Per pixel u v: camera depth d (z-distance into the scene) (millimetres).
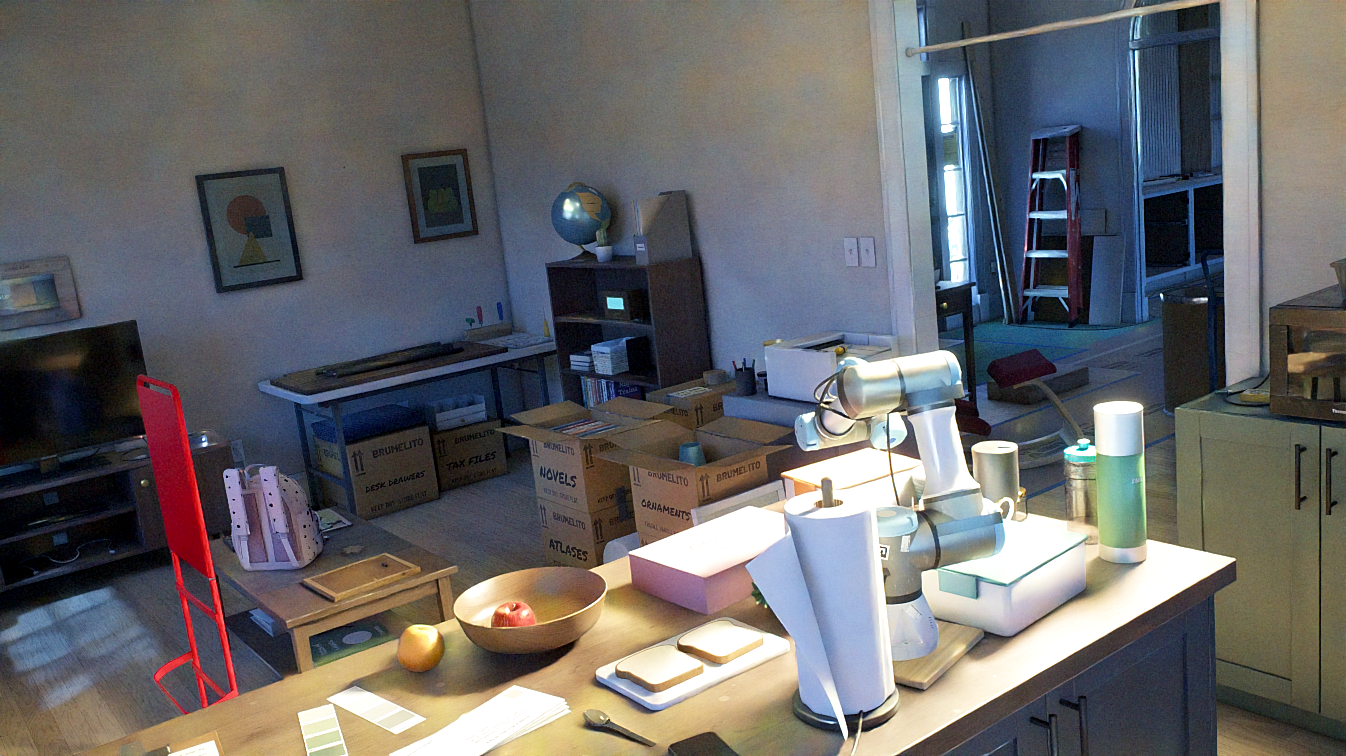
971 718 1553
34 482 5132
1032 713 1705
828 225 4658
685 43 5141
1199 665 1990
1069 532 1901
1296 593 2963
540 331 6727
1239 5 3184
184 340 5849
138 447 5633
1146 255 10713
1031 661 1671
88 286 5562
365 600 3631
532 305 6740
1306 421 2873
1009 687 1603
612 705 1681
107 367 5343
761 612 1952
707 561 2022
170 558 5671
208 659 4367
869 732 1526
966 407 5813
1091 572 1963
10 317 5361
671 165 5405
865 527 1510
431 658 1842
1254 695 3164
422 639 1840
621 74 5573
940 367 1758
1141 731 1910
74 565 5231
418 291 6587
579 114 5935
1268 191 3240
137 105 5618
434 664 1854
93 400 5320
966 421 5489
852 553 1504
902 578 1687
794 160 4738
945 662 1669
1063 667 1672
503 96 6513
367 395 5699
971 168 9358
